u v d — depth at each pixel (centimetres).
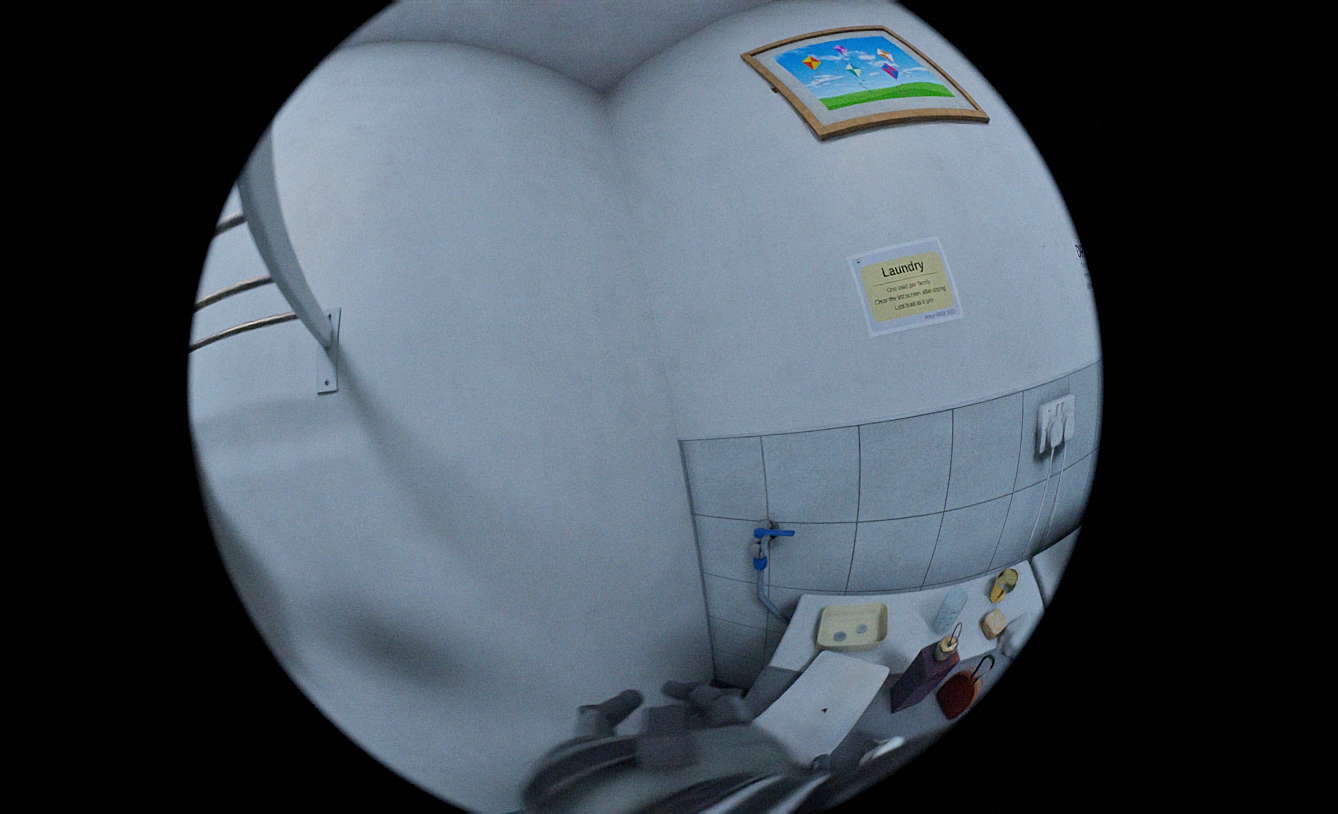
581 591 38.6
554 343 44.2
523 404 38.6
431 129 23.8
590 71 53.0
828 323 40.0
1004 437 14.7
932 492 26.6
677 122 51.1
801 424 45.5
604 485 47.2
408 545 21.3
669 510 59.1
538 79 43.3
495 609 27.0
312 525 10.6
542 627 31.2
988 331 17.2
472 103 29.1
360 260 19.7
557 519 39.1
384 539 18.9
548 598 33.9
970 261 17.3
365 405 20.9
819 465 43.1
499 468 34.0
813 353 42.7
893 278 30.0
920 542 26.8
